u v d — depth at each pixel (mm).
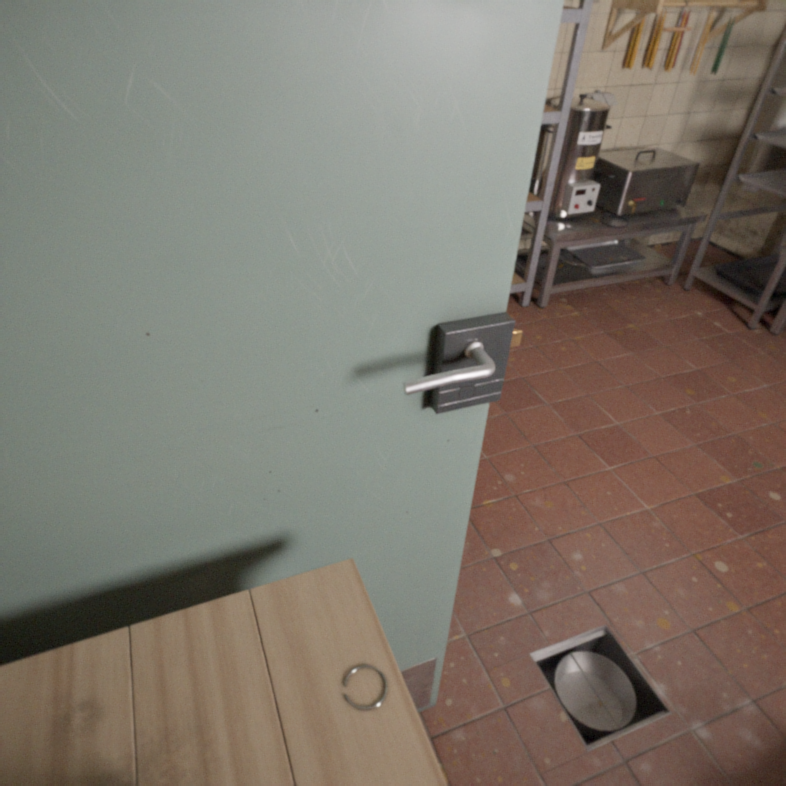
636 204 3001
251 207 614
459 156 669
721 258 3761
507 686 1541
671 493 2116
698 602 1769
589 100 2849
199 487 801
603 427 2391
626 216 3092
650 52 3013
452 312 793
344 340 752
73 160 534
